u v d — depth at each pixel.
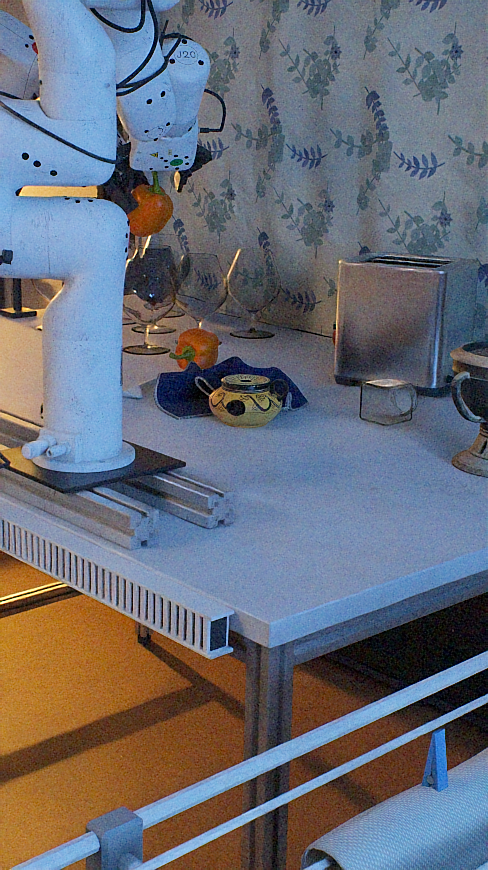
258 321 3.009
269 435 1.854
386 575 1.330
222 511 1.460
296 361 2.362
